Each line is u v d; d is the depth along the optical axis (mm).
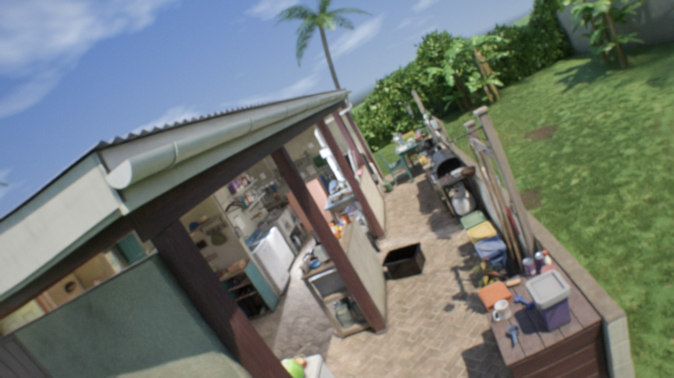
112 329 1568
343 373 3298
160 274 1404
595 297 1622
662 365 1635
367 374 3124
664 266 2173
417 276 4317
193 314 1473
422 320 3482
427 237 5145
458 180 4228
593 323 1498
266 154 2797
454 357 2776
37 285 1553
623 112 5044
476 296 3370
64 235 1060
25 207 1052
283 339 4463
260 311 5380
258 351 1564
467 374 2522
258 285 5319
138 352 1593
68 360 1744
